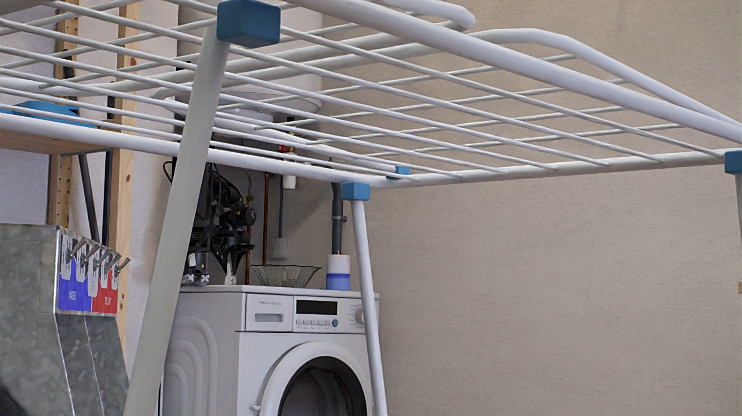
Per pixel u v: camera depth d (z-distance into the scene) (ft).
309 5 2.253
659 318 10.904
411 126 12.998
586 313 11.396
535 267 11.812
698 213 10.750
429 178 4.950
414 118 3.557
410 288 12.805
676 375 10.746
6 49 2.776
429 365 12.548
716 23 10.803
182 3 2.325
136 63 10.285
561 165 4.548
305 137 13.191
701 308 10.650
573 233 11.567
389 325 12.946
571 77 2.922
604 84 3.046
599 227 11.389
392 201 13.076
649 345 10.944
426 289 12.664
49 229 4.107
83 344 4.801
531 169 4.631
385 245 13.084
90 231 10.754
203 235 11.002
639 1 11.330
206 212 12.169
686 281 10.766
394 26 2.424
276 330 11.456
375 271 13.143
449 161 4.411
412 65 2.855
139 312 11.468
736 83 10.628
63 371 4.067
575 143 11.644
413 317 12.743
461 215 12.455
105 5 2.627
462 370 12.269
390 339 12.919
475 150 4.159
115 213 10.079
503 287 12.035
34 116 9.689
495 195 12.200
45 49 10.809
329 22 13.938
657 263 10.966
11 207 10.471
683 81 10.962
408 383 12.706
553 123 11.827
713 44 10.804
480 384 12.109
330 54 3.211
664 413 10.788
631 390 11.020
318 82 13.152
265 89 12.557
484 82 12.418
